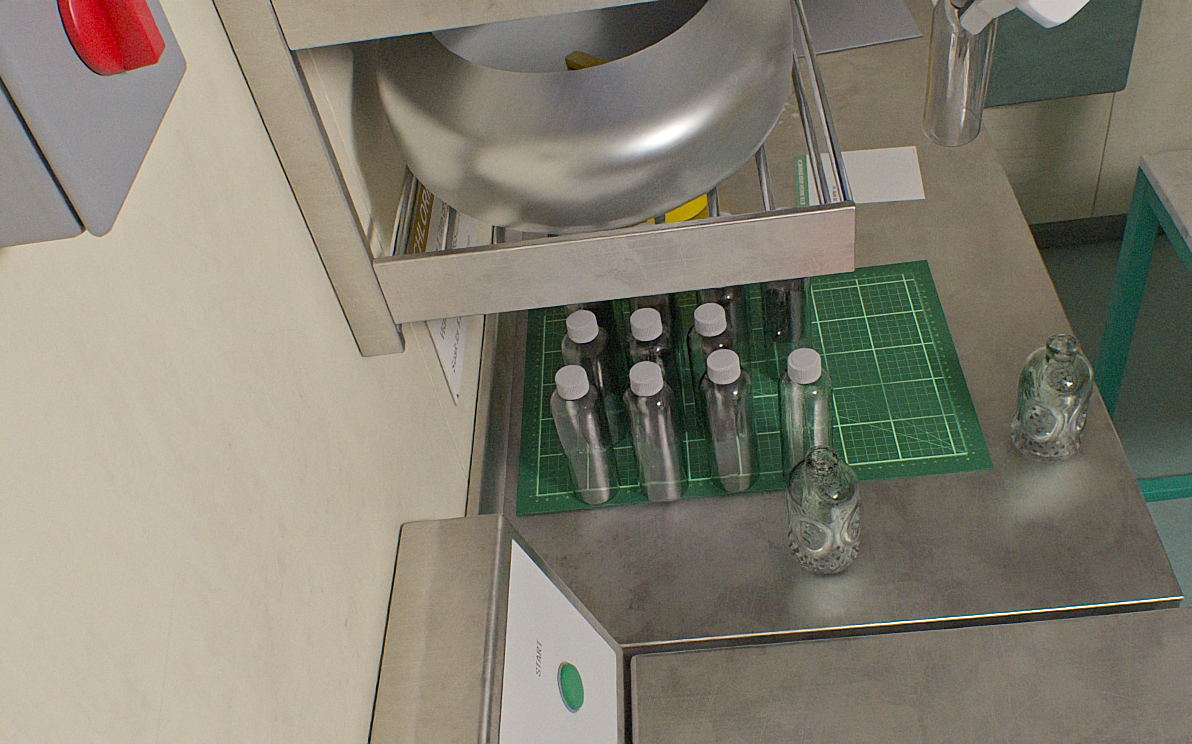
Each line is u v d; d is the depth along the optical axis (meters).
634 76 0.709
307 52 0.737
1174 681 0.861
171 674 0.478
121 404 0.462
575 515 1.102
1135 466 2.142
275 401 0.621
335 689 0.664
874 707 0.882
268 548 0.591
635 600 1.026
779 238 0.708
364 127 0.845
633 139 0.697
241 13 0.598
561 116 0.703
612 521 1.091
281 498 0.615
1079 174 2.444
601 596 1.034
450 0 0.594
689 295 1.295
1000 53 2.057
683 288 0.735
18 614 0.380
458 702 0.715
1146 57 2.246
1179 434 2.178
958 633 0.915
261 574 0.579
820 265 0.723
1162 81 2.284
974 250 1.283
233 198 0.595
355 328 0.757
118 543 0.449
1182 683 0.859
